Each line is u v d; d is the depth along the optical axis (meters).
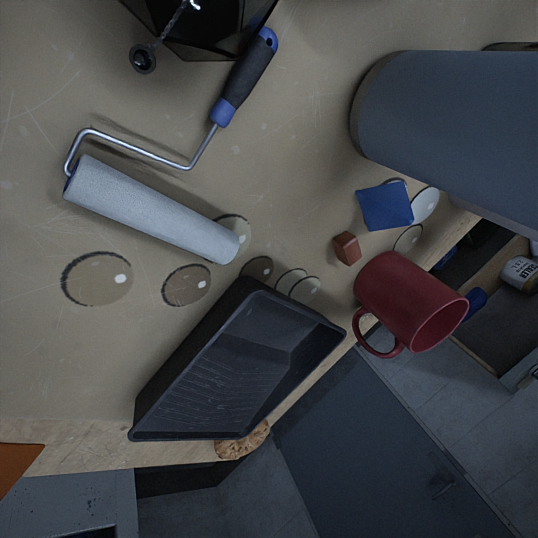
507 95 0.139
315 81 0.210
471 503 1.444
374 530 1.650
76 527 1.197
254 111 0.204
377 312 0.343
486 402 1.553
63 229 0.194
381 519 1.649
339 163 0.259
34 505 1.164
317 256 0.315
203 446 0.446
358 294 0.369
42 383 0.255
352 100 0.231
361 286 0.359
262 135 0.216
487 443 1.490
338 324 0.412
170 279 0.252
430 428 1.665
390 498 1.659
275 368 0.373
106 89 0.164
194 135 0.196
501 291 1.698
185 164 0.204
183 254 0.243
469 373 1.647
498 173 0.145
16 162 0.165
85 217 0.196
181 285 0.260
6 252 0.187
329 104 0.225
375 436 1.828
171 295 0.262
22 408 0.261
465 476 1.492
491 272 1.519
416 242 0.381
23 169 0.168
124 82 0.165
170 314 0.273
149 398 0.293
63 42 0.146
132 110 0.174
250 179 0.231
